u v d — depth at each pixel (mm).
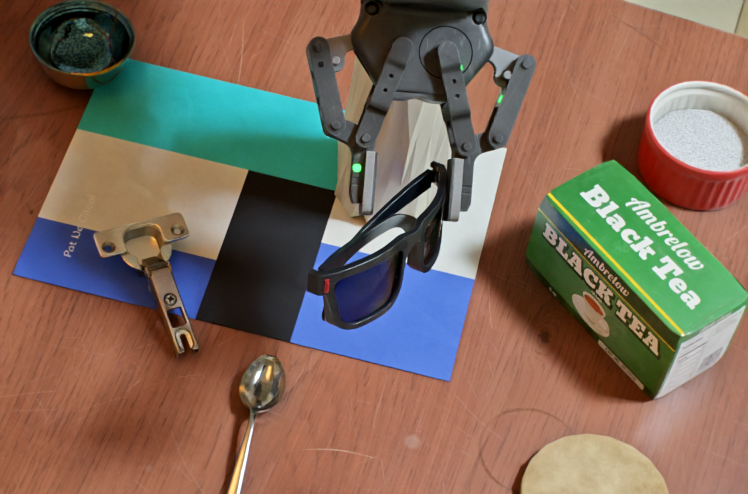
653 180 1316
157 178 1284
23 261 1230
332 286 1017
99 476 1138
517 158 1330
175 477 1143
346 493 1148
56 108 1315
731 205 1323
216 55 1361
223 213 1271
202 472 1147
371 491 1151
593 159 1336
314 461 1160
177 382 1185
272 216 1274
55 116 1310
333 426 1177
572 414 1201
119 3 1383
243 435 1166
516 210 1300
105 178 1279
